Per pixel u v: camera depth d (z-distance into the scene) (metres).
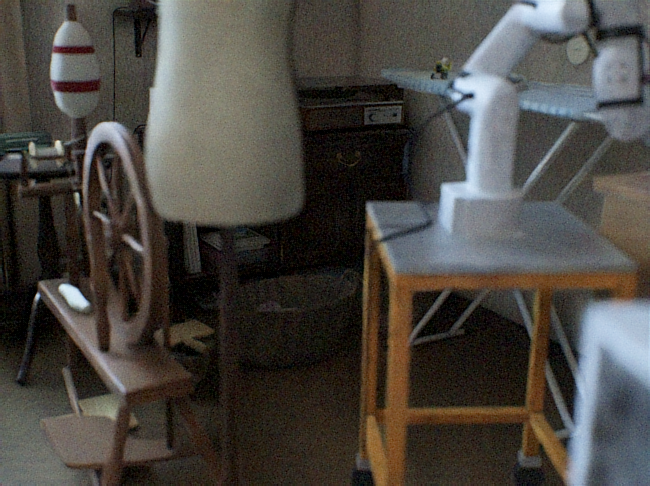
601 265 1.464
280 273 3.408
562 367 2.714
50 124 3.023
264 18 1.253
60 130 3.045
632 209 1.688
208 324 3.005
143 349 1.945
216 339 2.880
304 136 3.009
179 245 2.912
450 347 2.848
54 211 3.106
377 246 1.851
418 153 3.278
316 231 3.142
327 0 3.425
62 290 2.237
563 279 1.468
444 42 3.061
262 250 3.143
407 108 3.303
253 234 3.204
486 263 1.453
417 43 3.197
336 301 2.671
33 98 2.974
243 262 3.117
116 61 3.080
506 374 2.658
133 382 1.785
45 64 2.965
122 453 1.797
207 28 1.239
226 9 1.229
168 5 1.269
